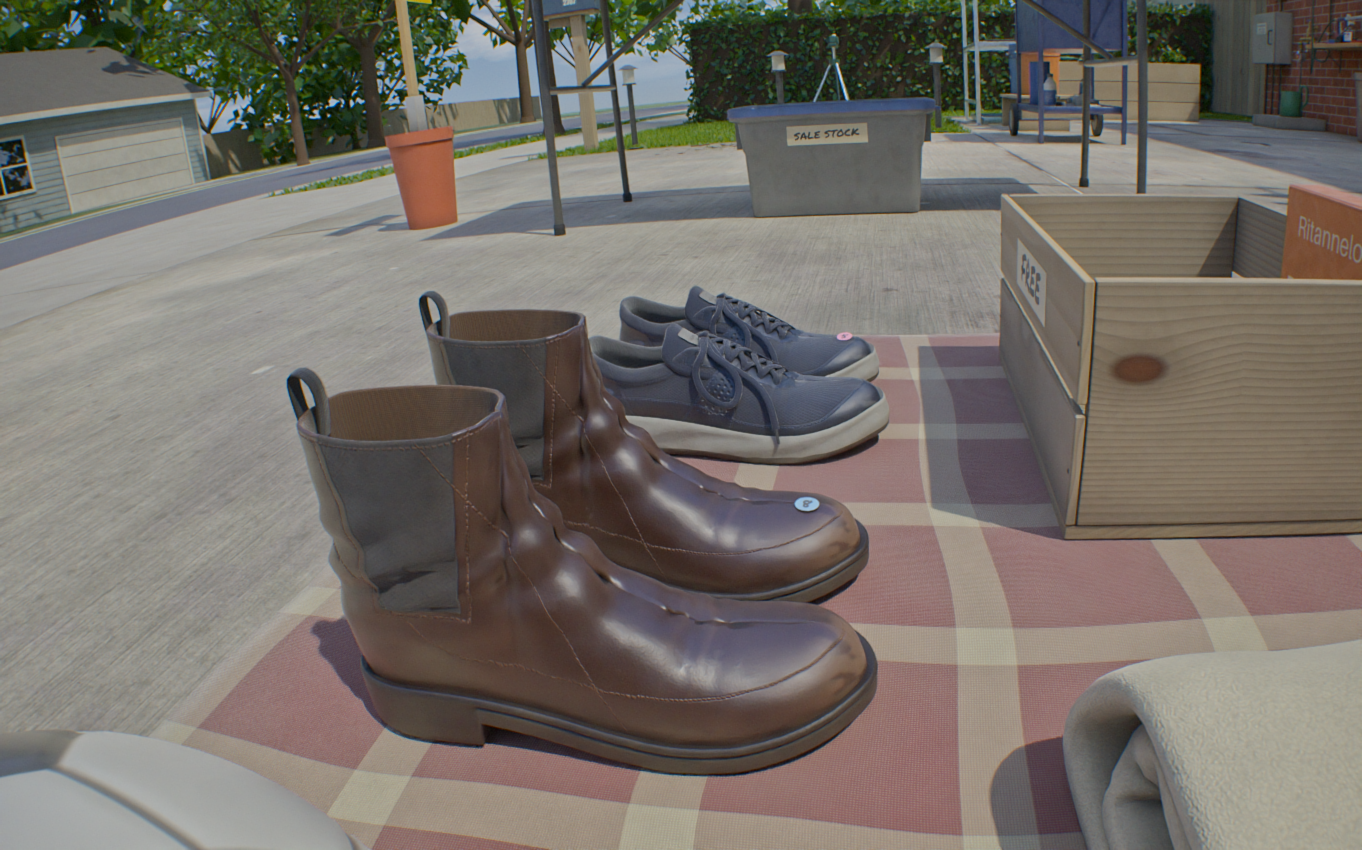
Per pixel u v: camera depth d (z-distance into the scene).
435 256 2.015
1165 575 0.507
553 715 0.402
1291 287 0.457
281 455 0.851
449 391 0.415
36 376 1.355
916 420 0.785
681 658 0.396
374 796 0.386
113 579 0.614
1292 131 5.387
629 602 0.408
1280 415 0.491
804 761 0.397
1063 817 0.341
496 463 0.378
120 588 0.600
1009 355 0.831
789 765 0.395
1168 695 0.277
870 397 0.720
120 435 0.968
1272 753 0.236
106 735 0.165
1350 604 0.445
